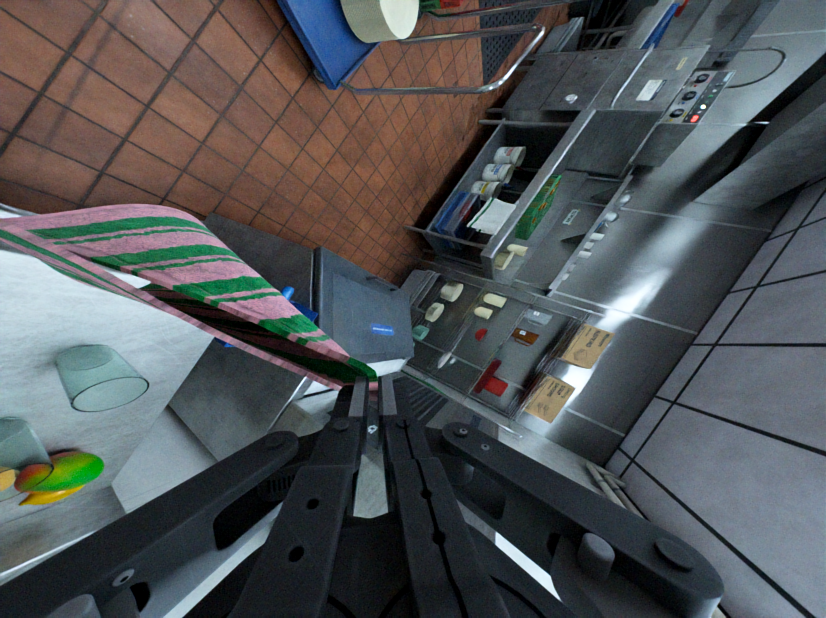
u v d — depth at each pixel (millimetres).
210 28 811
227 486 57
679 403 1680
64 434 404
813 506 868
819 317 1240
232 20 837
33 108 657
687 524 1181
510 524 64
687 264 2085
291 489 53
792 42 2200
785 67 2175
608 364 2109
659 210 2247
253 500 70
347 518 53
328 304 706
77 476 386
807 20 2201
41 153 701
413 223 2410
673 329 2017
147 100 792
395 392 113
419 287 2403
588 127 2050
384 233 2139
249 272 196
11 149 665
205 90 877
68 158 739
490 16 1705
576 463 1823
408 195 2107
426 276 2404
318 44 952
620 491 1498
